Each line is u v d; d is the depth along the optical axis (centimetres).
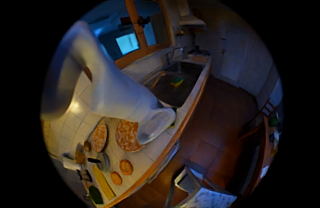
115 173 21.3
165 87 53.9
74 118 25.3
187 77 57.1
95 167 22.4
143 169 23.6
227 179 38.7
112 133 38.2
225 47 89.1
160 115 11.3
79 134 30.2
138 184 18.5
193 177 31.2
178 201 40.5
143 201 44.0
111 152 30.1
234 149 66.6
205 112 127.0
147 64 68.7
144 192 58.5
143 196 52.3
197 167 74.7
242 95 120.4
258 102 72.0
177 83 50.1
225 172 49.9
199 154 86.6
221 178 46.1
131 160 26.8
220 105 126.3
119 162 26.3
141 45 53.2
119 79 6.4
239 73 107.5
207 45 122.5
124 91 7.1
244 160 41.4
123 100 7.3
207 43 117.1
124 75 7.4
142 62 62.6
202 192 12.8
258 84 60.3
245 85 110.2
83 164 21.8
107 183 16.4
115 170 23.2
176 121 35.1
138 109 10.1
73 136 23.9
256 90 76.7
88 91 32.7
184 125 32.7
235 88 142.0
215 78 185.3
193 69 81.4
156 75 69.5
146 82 64.4
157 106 15.7
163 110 11.3
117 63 46.0
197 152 89.5
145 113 11.7
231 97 129.0
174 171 79.4
